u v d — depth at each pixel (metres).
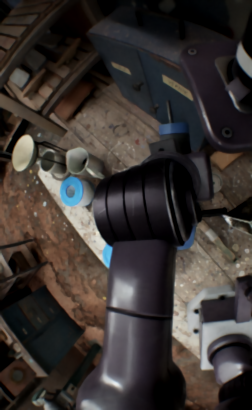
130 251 0.068
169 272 0.063
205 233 0.439
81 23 0.370
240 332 0.264
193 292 0.467
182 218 0.061
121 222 0.069
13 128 1.684
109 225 0.073
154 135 0.489
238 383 0.151
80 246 1.617
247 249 0.409
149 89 0.317
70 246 1.662
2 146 1.749
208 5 0.138
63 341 1.363
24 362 1.013
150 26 0.184
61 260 1.720
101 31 0.216
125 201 0.067
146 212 0.063
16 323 1.150
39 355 1.051
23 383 0.821
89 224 0.577
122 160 0.527
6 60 0.270
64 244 1.689
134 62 0.246
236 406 0.106
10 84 0.598
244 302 0.265
